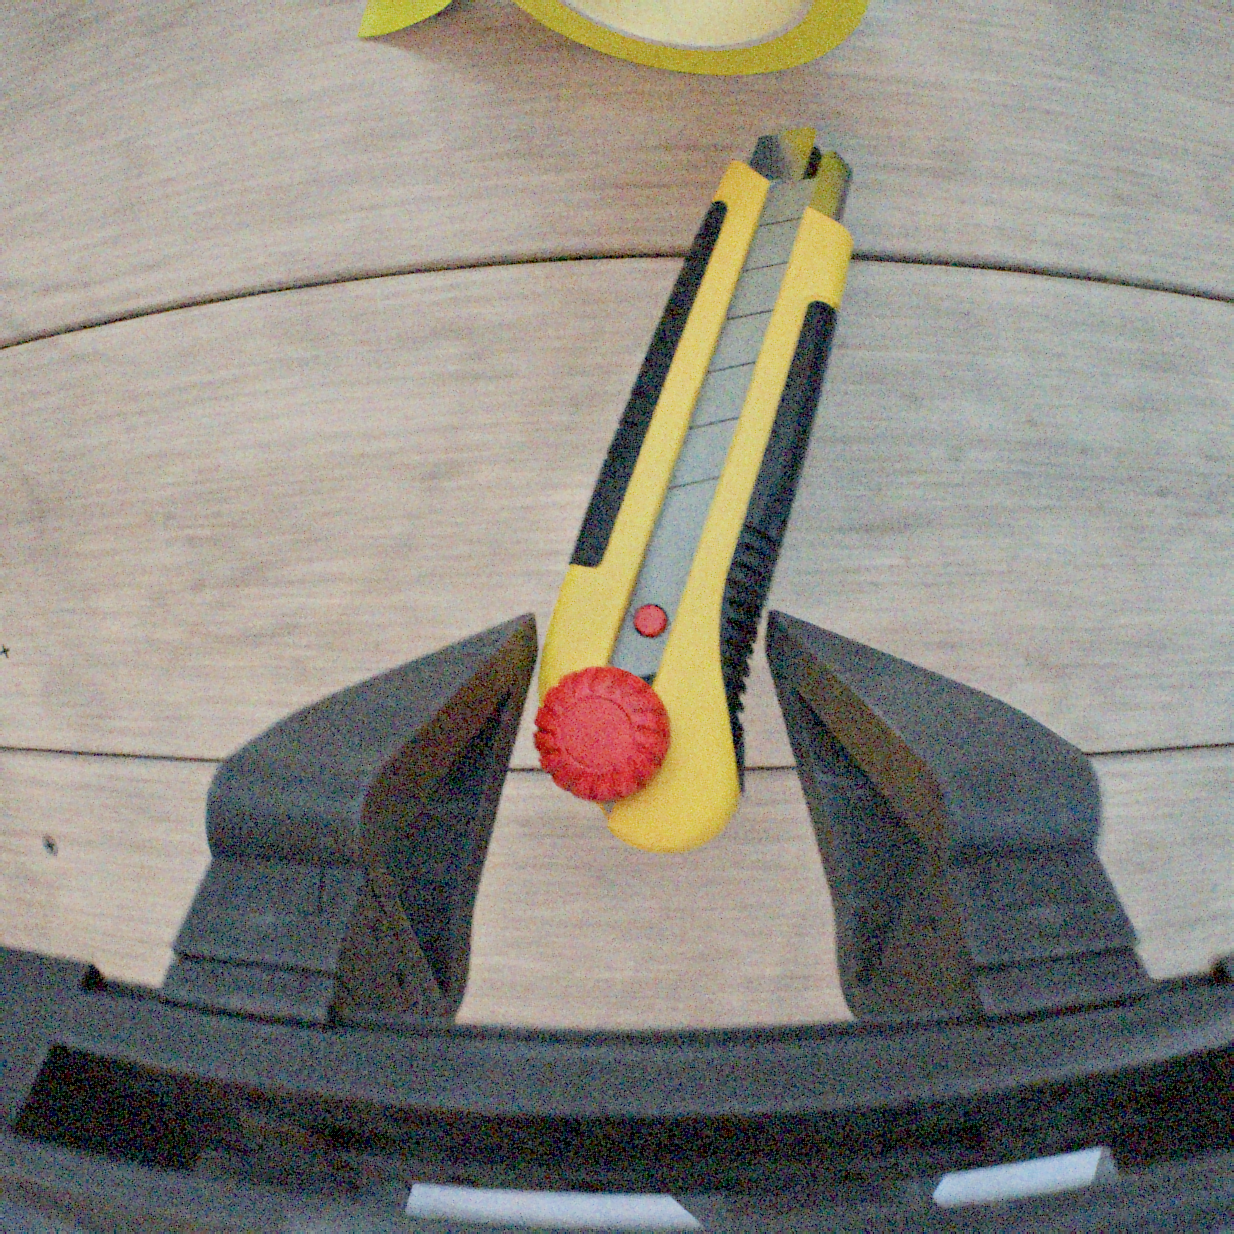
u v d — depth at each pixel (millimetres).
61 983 60
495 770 121
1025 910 67
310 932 66
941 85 169
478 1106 54
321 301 188
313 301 188
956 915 68
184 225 183
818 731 123
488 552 203
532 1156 71
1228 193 169
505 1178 70
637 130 176
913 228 179
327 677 212
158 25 168
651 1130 57
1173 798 212
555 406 193
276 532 203
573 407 193
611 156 178
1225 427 186
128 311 190
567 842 221
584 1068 58
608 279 185
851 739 99
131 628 211
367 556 204
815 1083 56
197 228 184
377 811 76
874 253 182
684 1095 55
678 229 182
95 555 206
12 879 237
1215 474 189
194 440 198
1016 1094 55
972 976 63
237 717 216
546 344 190
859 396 190
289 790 73
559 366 191
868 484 195
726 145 176
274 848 72
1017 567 198
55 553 207
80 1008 58
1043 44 163
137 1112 65
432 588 205
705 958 229
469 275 186
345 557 204
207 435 197
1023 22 162
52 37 167
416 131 177
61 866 234
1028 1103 57
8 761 225
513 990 235
